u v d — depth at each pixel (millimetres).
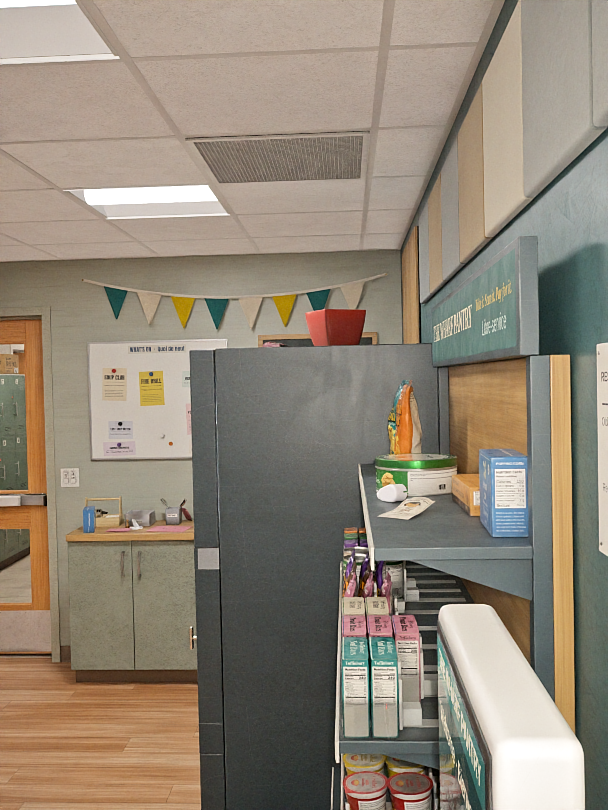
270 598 2635
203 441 2635
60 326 4990
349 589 1667
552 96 1216
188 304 4899
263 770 2651
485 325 1510
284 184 3191
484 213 1819
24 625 5169
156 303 4907
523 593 1239
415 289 3652
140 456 4965
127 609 4578
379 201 3536
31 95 2153
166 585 4562
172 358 4938
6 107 2241
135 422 4961
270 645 2639
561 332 1283
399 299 4869
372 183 3207
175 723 4091
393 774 1597
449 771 760
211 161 2811
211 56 1919
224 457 2632
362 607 1544
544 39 1256
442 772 820
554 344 1327
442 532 1356
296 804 2648
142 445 4962
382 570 1900
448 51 1922
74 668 4604
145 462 4981
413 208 3687
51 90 2119
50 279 4986
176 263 4939
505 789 530
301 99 2229
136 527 4696
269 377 2617
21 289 4997
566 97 1141
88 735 3973
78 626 4596
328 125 2462
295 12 1701
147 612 4572
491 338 1451
